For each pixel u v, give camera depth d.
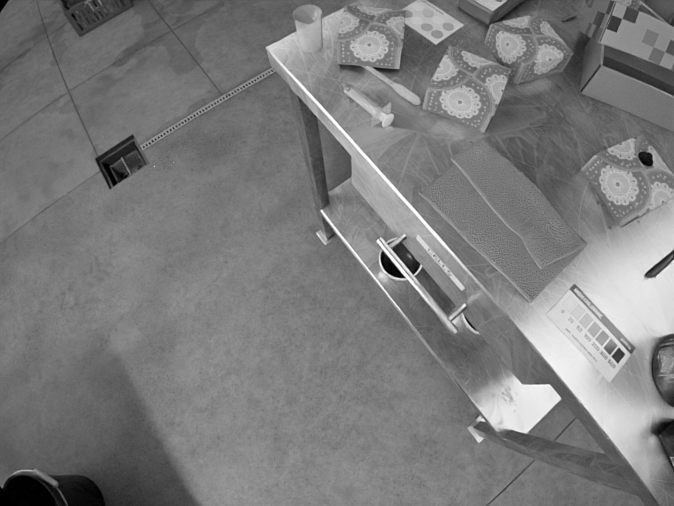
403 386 1.150
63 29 1.786
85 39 1.740
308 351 1.191
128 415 1.121
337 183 1.405
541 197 0.462
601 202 0.480
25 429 1.093
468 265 0.451
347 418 1.120
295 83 0.570
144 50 1.684
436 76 0.506
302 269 1.288
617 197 0.454
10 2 1.993
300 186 1.403
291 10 1.754
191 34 1.712
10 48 1.774
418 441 1.094
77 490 0.930
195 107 1.546
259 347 1.197
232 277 1.280
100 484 1.043
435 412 1.122
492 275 0.446
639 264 0.448
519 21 0.548
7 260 1.312
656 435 0.376
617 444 0.375
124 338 1.208
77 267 1.299
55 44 1.744
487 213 0.471
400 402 1.134
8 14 1.929
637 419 0.383
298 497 1.042
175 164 1.446
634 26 0.470
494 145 0.512
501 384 0.914
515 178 0.477
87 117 1.547
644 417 0.384
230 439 1.099
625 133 0.521
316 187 0.963
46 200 1.402
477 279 0.445
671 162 0.503
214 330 1.217
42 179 1.438
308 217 1.357
